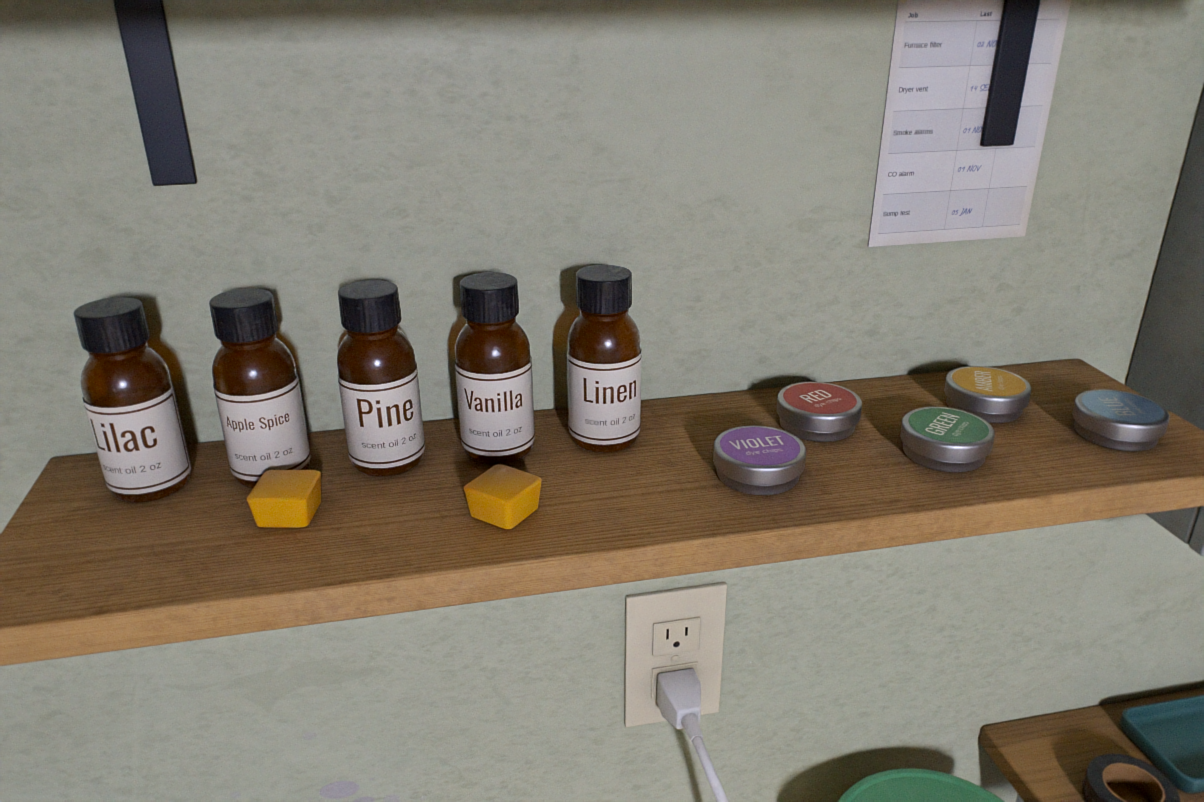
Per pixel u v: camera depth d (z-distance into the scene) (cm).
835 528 43.6
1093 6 51.1
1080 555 69.1
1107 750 72.4
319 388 51.1
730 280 53.5
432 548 41.7
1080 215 56.6
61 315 46.6
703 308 53.9
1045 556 68.3
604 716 65.9
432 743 63.7
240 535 42.7
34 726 56.5
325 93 44.8
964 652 70.9
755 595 64.1
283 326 49.2
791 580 64.2
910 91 50.8
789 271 54.1
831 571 64.6
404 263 49.2
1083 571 69.9
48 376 47.8
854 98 50.5
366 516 44.1
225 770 61.0
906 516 44.2
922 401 55.1
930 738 74.3
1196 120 55.2
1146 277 59.6
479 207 48.7
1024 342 59.7
